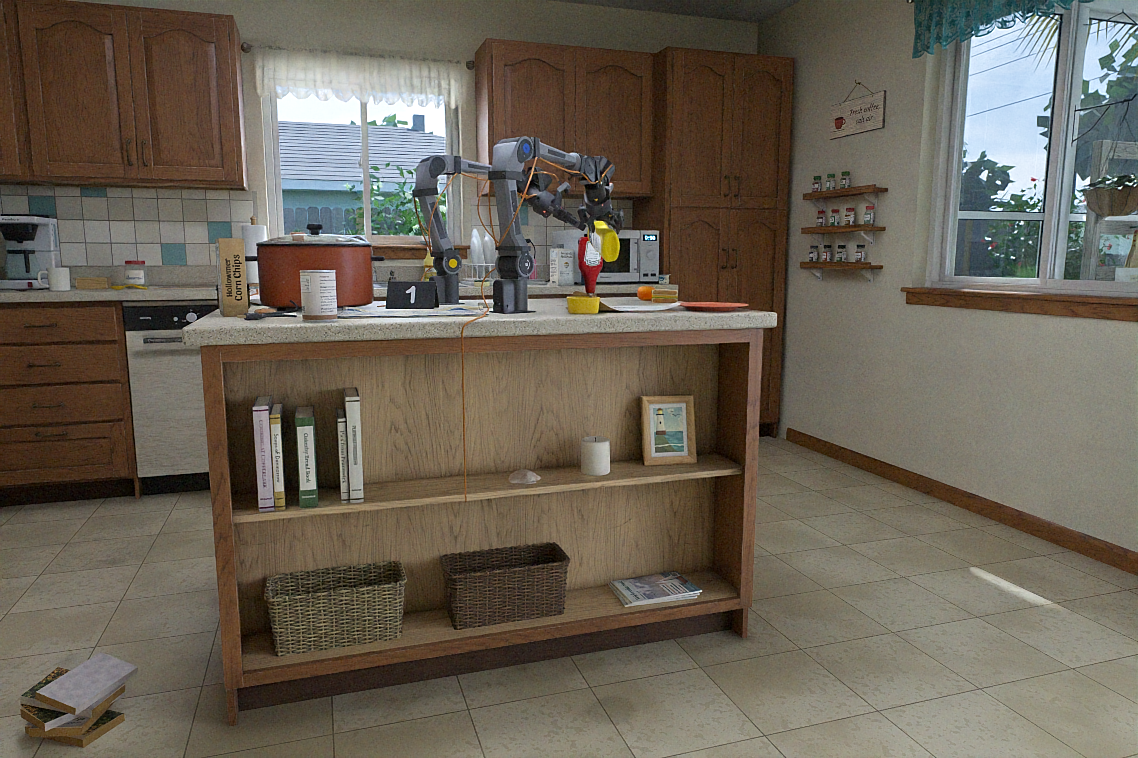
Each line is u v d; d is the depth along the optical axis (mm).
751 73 4132
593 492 2152
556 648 2047
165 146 3457
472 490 1891
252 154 3863
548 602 1998
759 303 4351
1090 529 2751
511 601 1967
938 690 1902
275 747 1680
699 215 4157
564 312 1996
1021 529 3011
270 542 1899
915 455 3548
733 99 4123
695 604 2080
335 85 3875
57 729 1666
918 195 3462
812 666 2013
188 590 2471
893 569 2640
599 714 1801
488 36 4136
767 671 1989
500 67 3861
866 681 1942
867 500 3390
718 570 2274
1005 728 1748
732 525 2184
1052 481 2886
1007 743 1694
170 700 1858
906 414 3590
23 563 2688
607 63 4028
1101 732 1734
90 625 2236
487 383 2013
